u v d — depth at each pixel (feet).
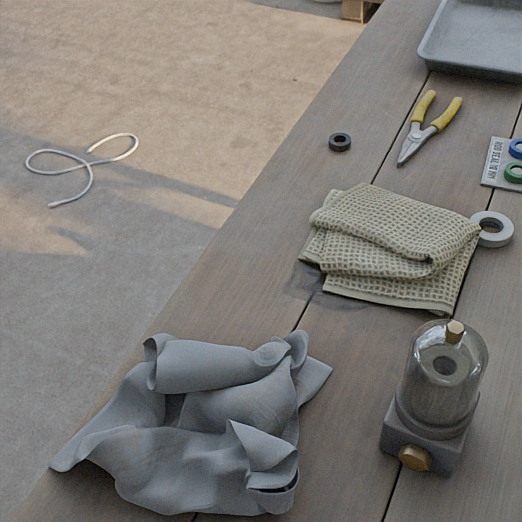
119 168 7.236
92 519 1.670
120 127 7.800
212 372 1.752
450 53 3.182
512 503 1.636
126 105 8.133
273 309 2.122
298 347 1.914
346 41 8.944
